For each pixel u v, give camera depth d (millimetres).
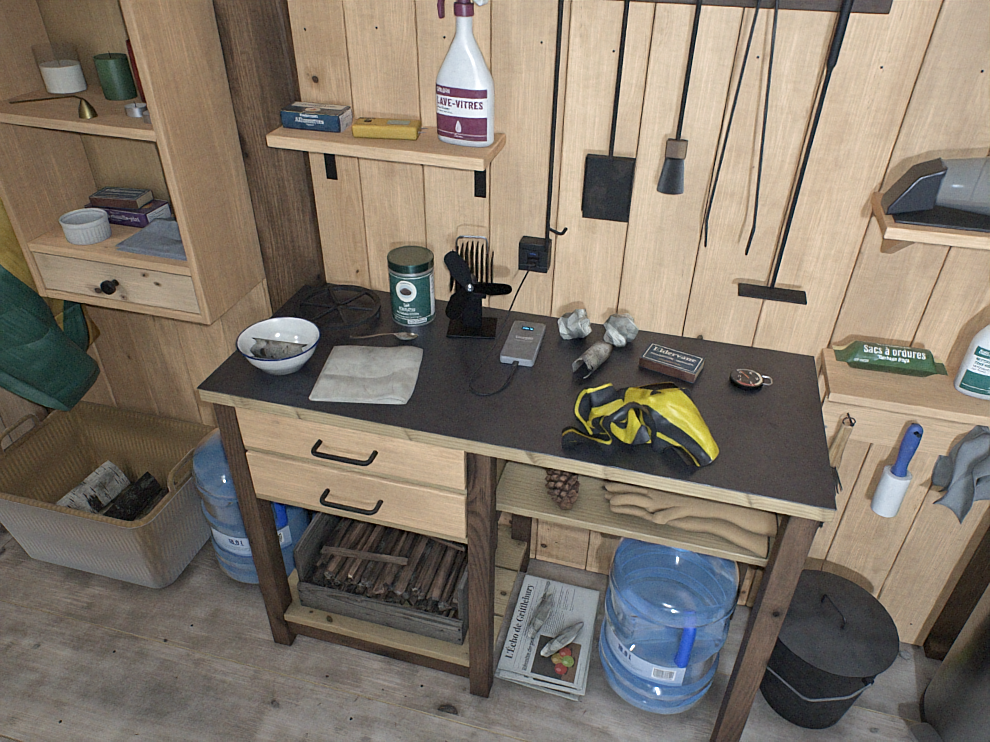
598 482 1442
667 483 1172
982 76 1138
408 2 1297
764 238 1361
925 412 1299
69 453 2104
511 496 1406
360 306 1547
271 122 1462
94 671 1727
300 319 1432
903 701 1701
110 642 1790
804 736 1627
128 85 1460
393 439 1299
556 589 1899
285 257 1636
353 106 1432
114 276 1534
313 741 1598
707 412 1304
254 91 1435
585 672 1715
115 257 1502
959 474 1423
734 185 1322
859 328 1409
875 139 1223
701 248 1403
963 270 1301
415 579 1667
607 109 1307
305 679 1716
